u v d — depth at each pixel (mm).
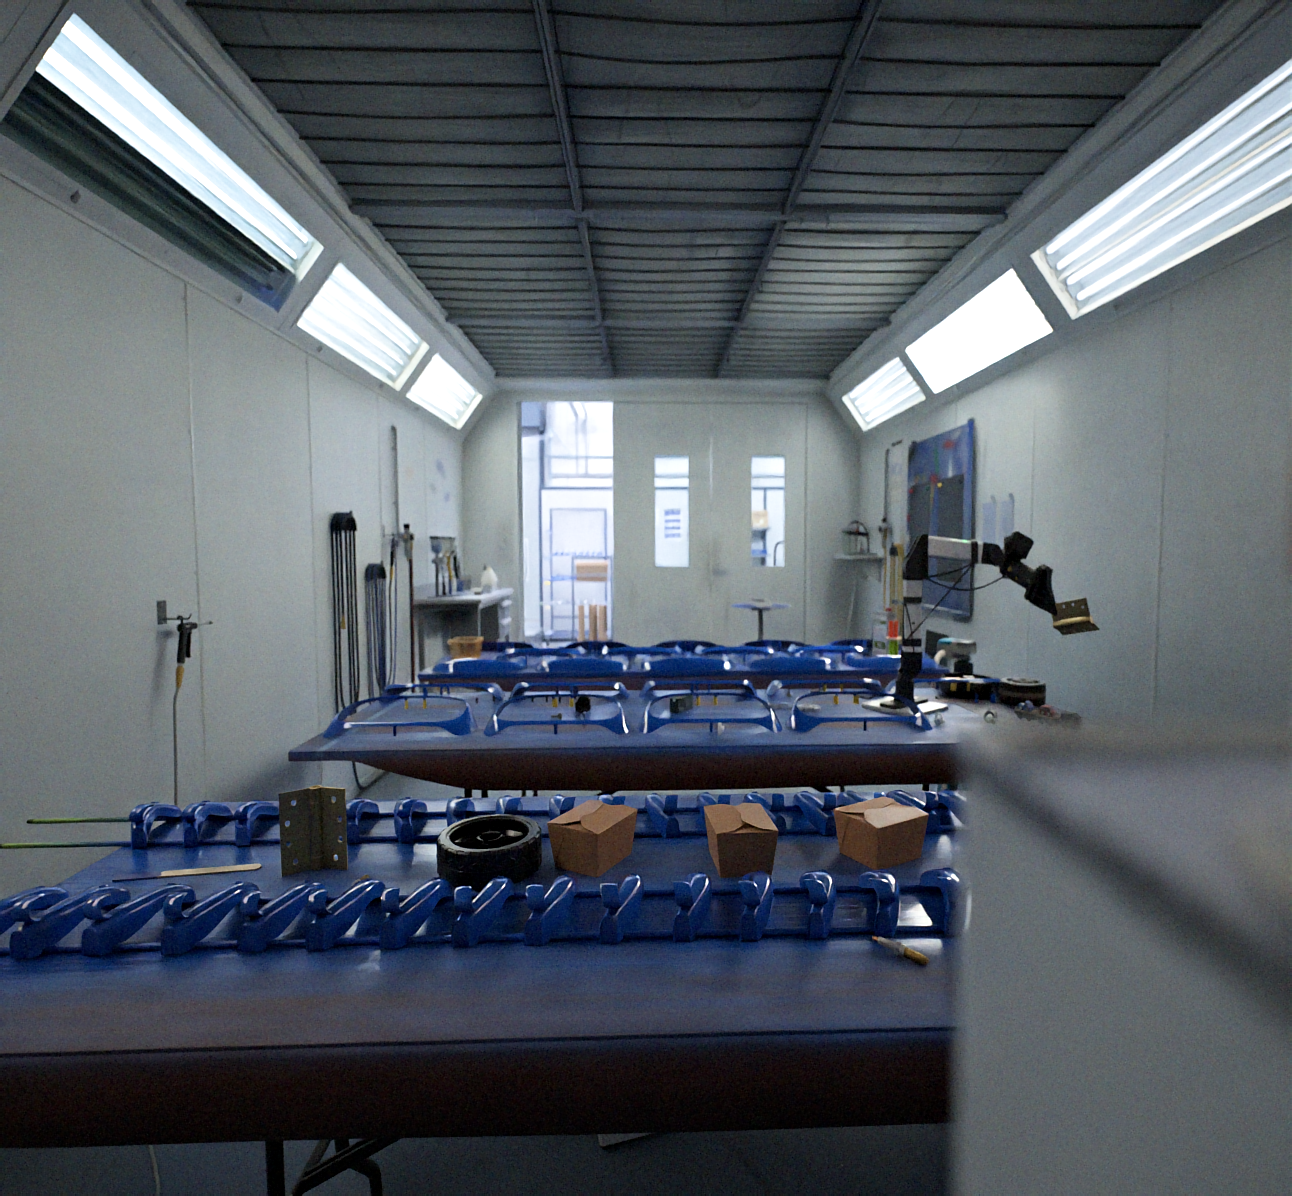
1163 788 117
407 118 2673
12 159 1997
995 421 4447
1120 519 3288
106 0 1952
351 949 999
